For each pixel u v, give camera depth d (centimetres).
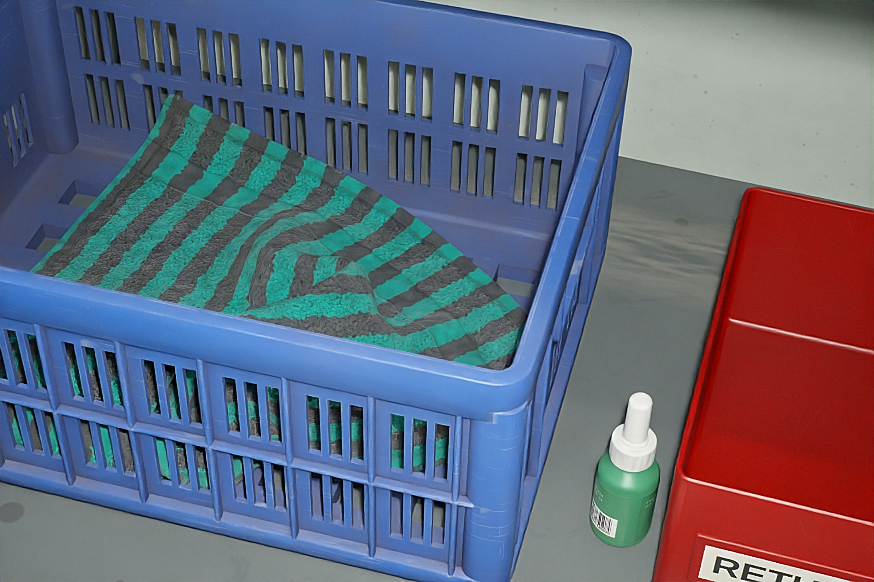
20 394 77.6
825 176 109.4
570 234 74.6
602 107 82.7
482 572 76.2
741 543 72.8
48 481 80.9
